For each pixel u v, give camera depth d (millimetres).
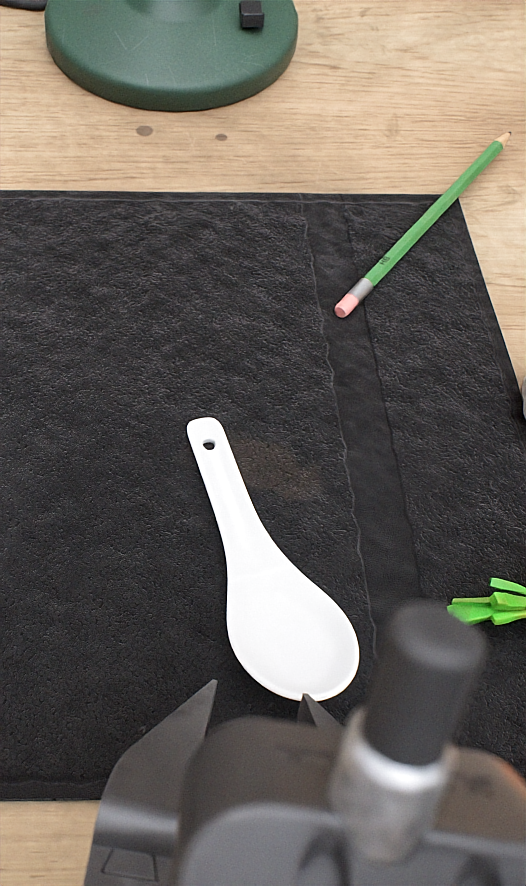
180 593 330
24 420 371
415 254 428
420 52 527
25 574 333
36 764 295
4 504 349
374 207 446
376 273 410
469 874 91
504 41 535
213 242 430
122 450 364
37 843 287
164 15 494
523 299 420
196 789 103
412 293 414
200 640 320
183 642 319
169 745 220
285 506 351
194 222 437
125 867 188
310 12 548
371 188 461
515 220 450
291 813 91
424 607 83
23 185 457
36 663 314
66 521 345
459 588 333
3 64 513
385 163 472
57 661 315
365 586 333
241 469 360
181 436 368
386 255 418
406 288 416
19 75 507
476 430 373
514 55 527
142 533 343
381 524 347
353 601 329
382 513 350
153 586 331
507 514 351
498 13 551
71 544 340
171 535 343
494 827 92
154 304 408
